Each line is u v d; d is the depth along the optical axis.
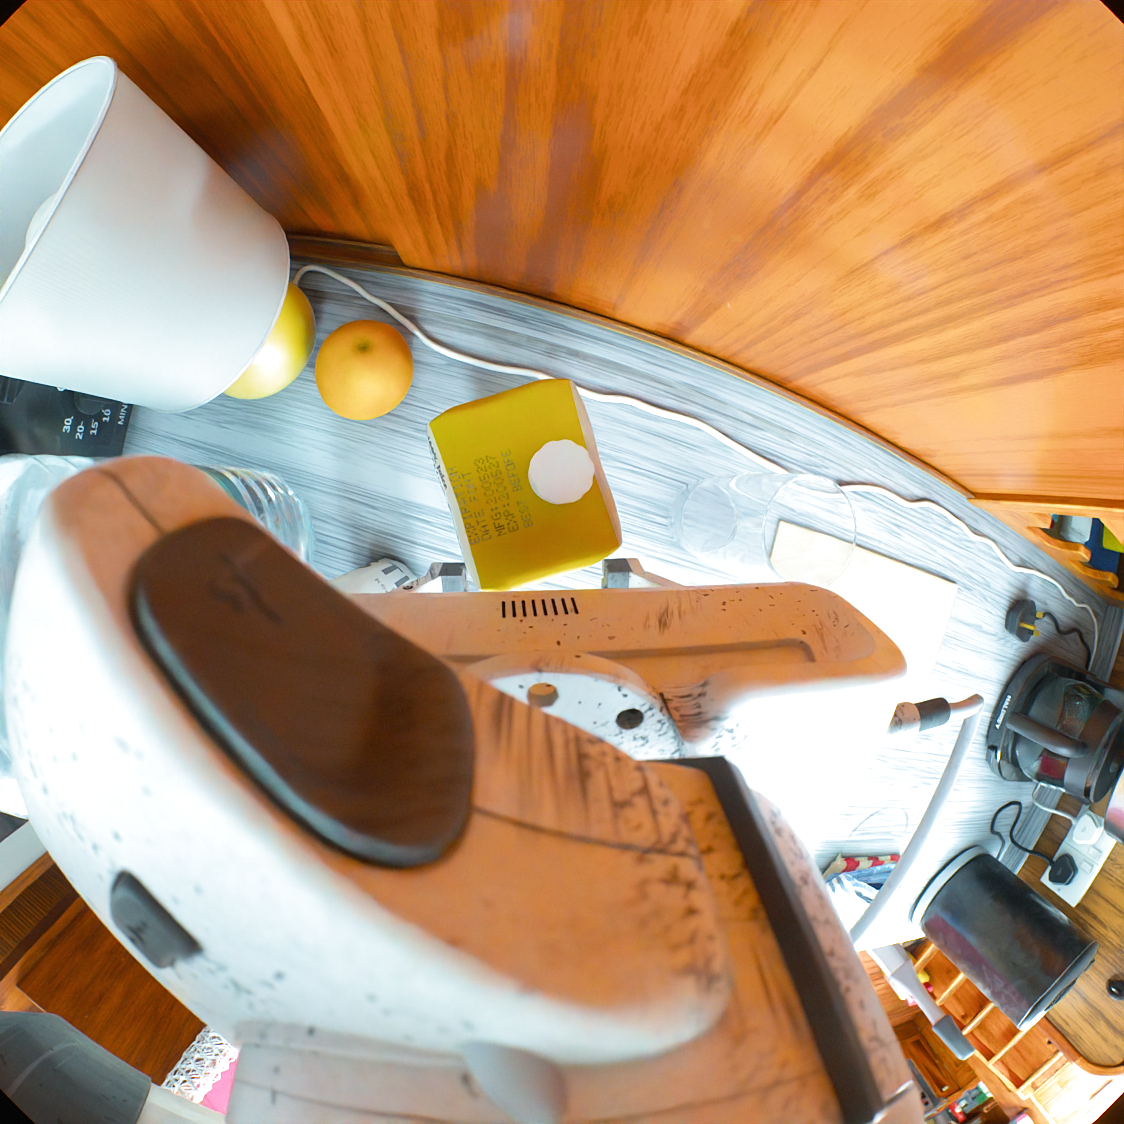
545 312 0.342
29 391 0.184
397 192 0.211
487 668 0.094
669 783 0.051
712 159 0.137
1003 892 0.350
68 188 0.061
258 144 0.176
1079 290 0.092
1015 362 0.161
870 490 0.373
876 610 0.387
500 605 0.143
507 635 0.128
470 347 0.342
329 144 0.182
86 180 0.066
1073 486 0.233
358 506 0.350
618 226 0.208
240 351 0.204
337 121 0.145
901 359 0.225
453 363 0.342
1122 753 0.256
